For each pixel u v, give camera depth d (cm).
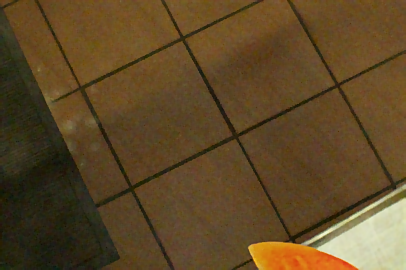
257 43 178.7
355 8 180.4
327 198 171.9
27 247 168.9
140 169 173.1
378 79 177.2
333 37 179.0
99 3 180.3
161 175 172.9
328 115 175.5
